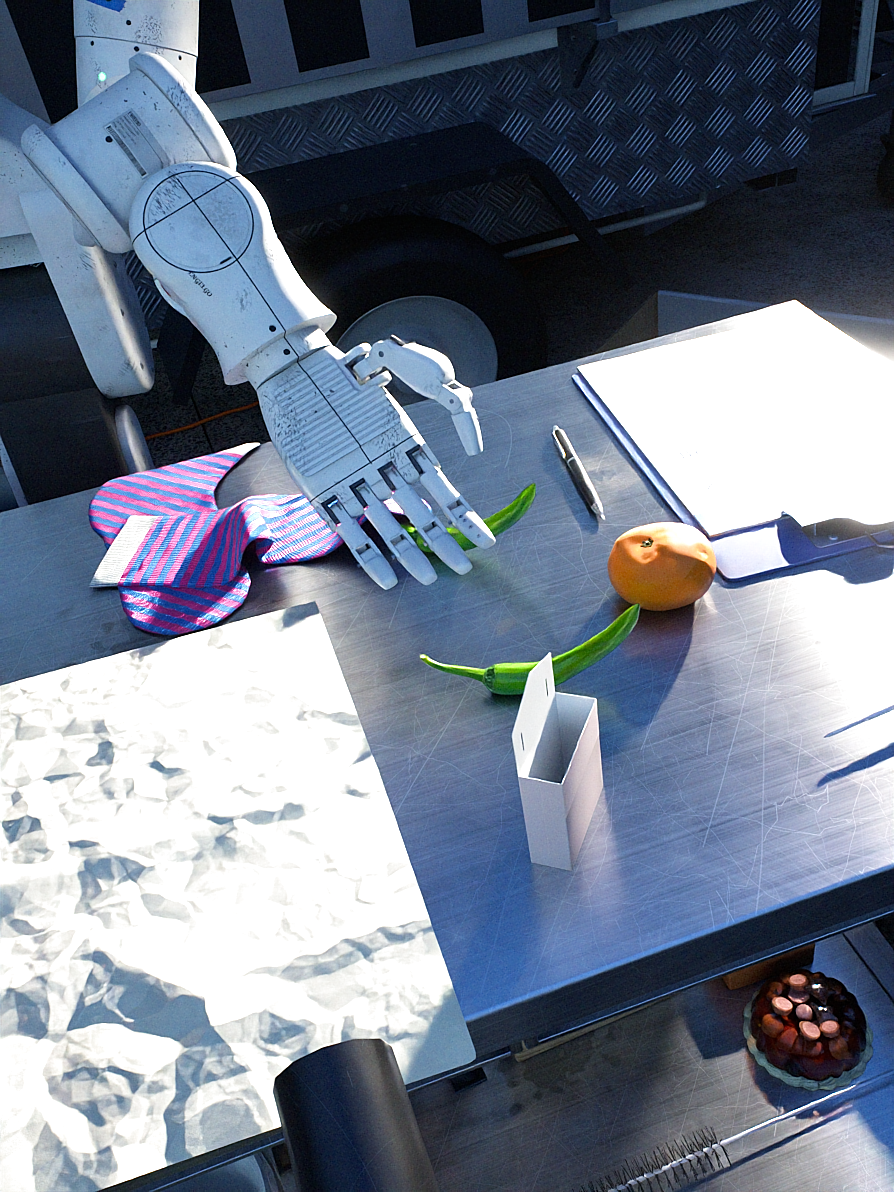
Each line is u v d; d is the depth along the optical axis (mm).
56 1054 588
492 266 2215
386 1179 279
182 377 2105
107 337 1142
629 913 610
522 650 775
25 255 1135
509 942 605
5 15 1787
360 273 2133
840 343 1028
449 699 748
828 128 2958
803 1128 1177
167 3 929
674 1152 1173
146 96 674
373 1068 299
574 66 2231
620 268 2252
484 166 2047
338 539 875
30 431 1199
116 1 918
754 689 723
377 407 706
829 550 812
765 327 1061
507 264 2240
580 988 590
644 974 602
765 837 637
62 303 1111
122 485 986
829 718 698
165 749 742
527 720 593
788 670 732
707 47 2294
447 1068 558
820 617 766
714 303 2394
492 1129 1211
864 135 3748
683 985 761
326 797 691
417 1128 298
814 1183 1137
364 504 715
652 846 641
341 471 708
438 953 605
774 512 849
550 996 585
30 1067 584
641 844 643
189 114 672
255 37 1909
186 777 721
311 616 827
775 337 1045
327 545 881
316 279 2133
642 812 660
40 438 1204
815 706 707
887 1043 1233
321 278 2131
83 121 674
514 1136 1203
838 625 759
